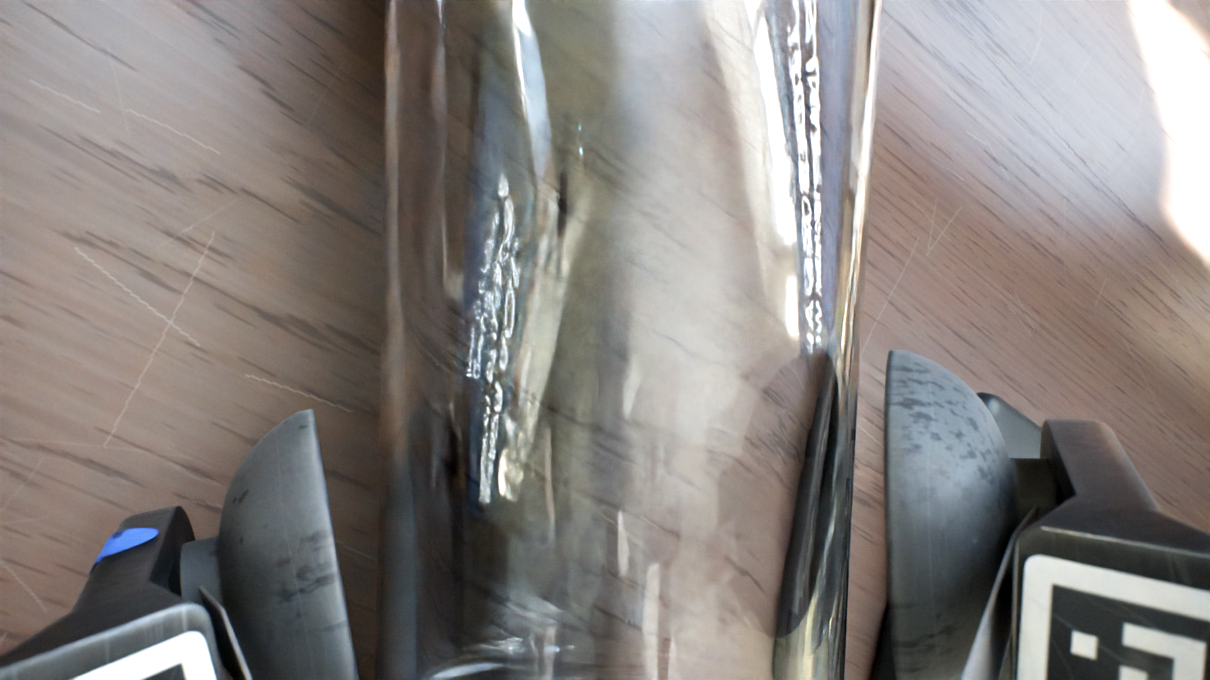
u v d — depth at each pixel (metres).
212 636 0.077
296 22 0.154
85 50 0.136
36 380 0.125
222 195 0.142
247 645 0.094
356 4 0.160
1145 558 0.069
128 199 0.135
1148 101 0.304
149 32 0.141
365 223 0.154
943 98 0.245
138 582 0.082
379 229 0.155
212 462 0.135
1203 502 0.277
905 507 0.089
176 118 0.141
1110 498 0.078
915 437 0.092
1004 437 0.205
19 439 0.123
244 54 0.148
